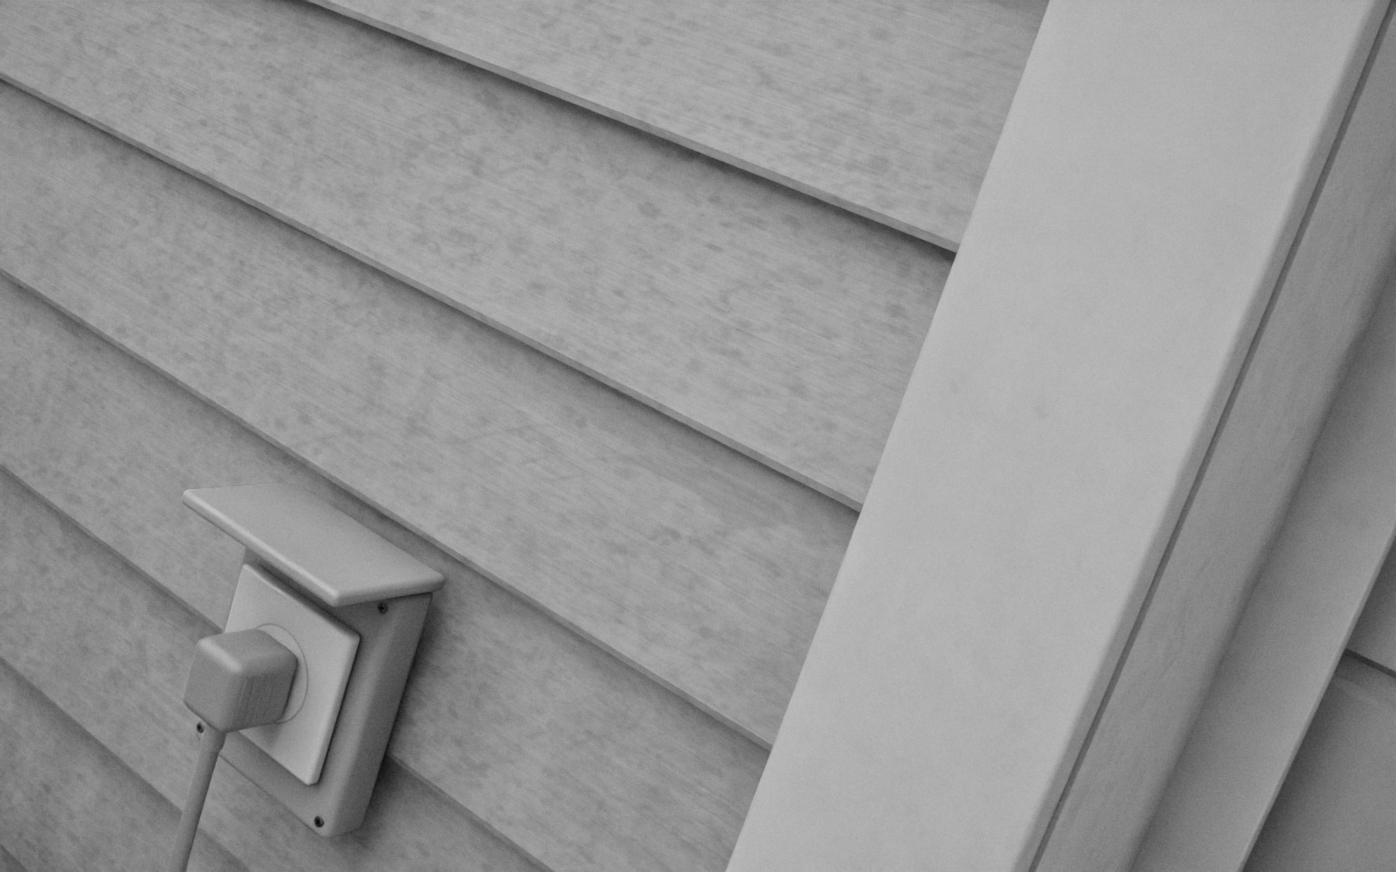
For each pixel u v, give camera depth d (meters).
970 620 0.599
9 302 0.999
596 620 0.733
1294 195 0.533
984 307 0.595
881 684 0.620
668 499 0.722
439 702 0.791
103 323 0.930
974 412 0.597
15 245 0.981
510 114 0.772
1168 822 0.767
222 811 0.878
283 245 0.861
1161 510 0.559
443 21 0.779
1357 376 0.717
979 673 0.597
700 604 0.707
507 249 0.764
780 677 0.683
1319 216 0.561
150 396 0.923
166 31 0.909
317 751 0.775
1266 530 0.710
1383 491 0.711
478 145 0.781
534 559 0.754
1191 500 0.576
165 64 0.906
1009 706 0.591
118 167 0.939
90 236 0.945
